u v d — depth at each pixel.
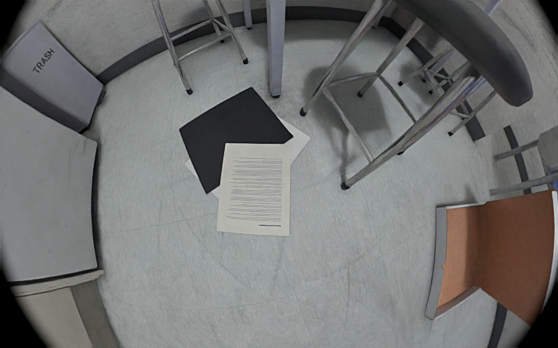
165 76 0.583
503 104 0.281
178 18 0.533
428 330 0.231
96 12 0.228
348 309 0.311
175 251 0.355
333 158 0.464
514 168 0.492
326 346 0.262
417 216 0.403
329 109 0.524
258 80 0.562
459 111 0.580
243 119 0.498
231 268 0.352
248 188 0.426
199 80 0.565
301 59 0.615
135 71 0.619
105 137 0.471
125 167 0.430
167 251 0.352
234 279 0.342
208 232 0.382
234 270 0.351
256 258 0.366
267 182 0.433
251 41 0.663
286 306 0.319
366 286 0.335
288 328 0.292
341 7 0.708
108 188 0.398
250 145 0.467
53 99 0.217
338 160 0.462
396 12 0.698
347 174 0.449
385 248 0.373
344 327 0.287
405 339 0.236
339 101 0.539
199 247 0.366
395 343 0.236
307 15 0.749
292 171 0.448
